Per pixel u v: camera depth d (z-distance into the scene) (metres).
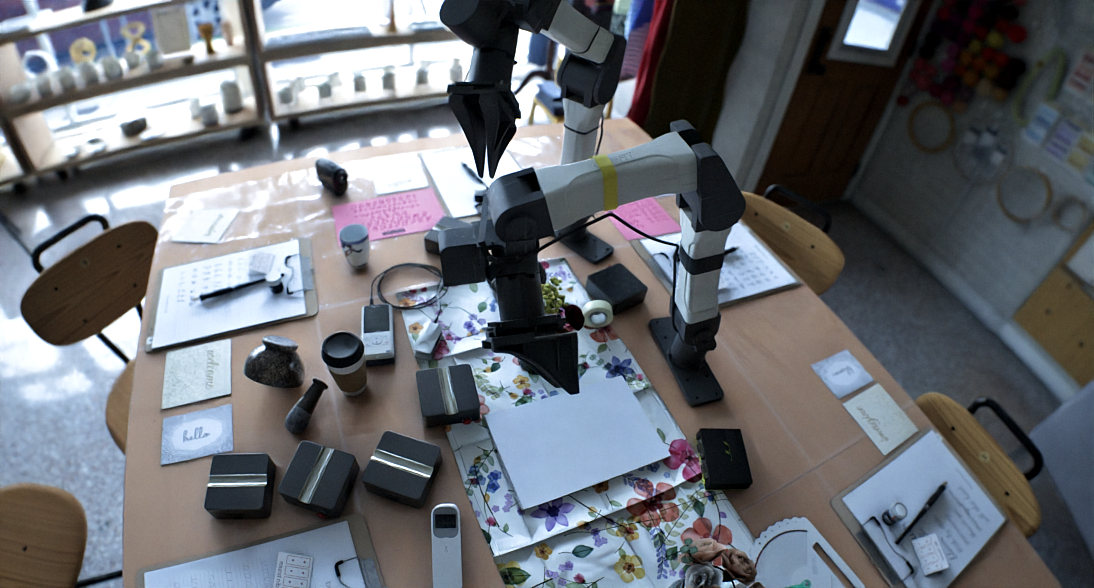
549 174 0.583
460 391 0.783
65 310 0.910
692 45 1.978
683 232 0.701
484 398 0.821
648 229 1.200
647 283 1.066
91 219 0.947
